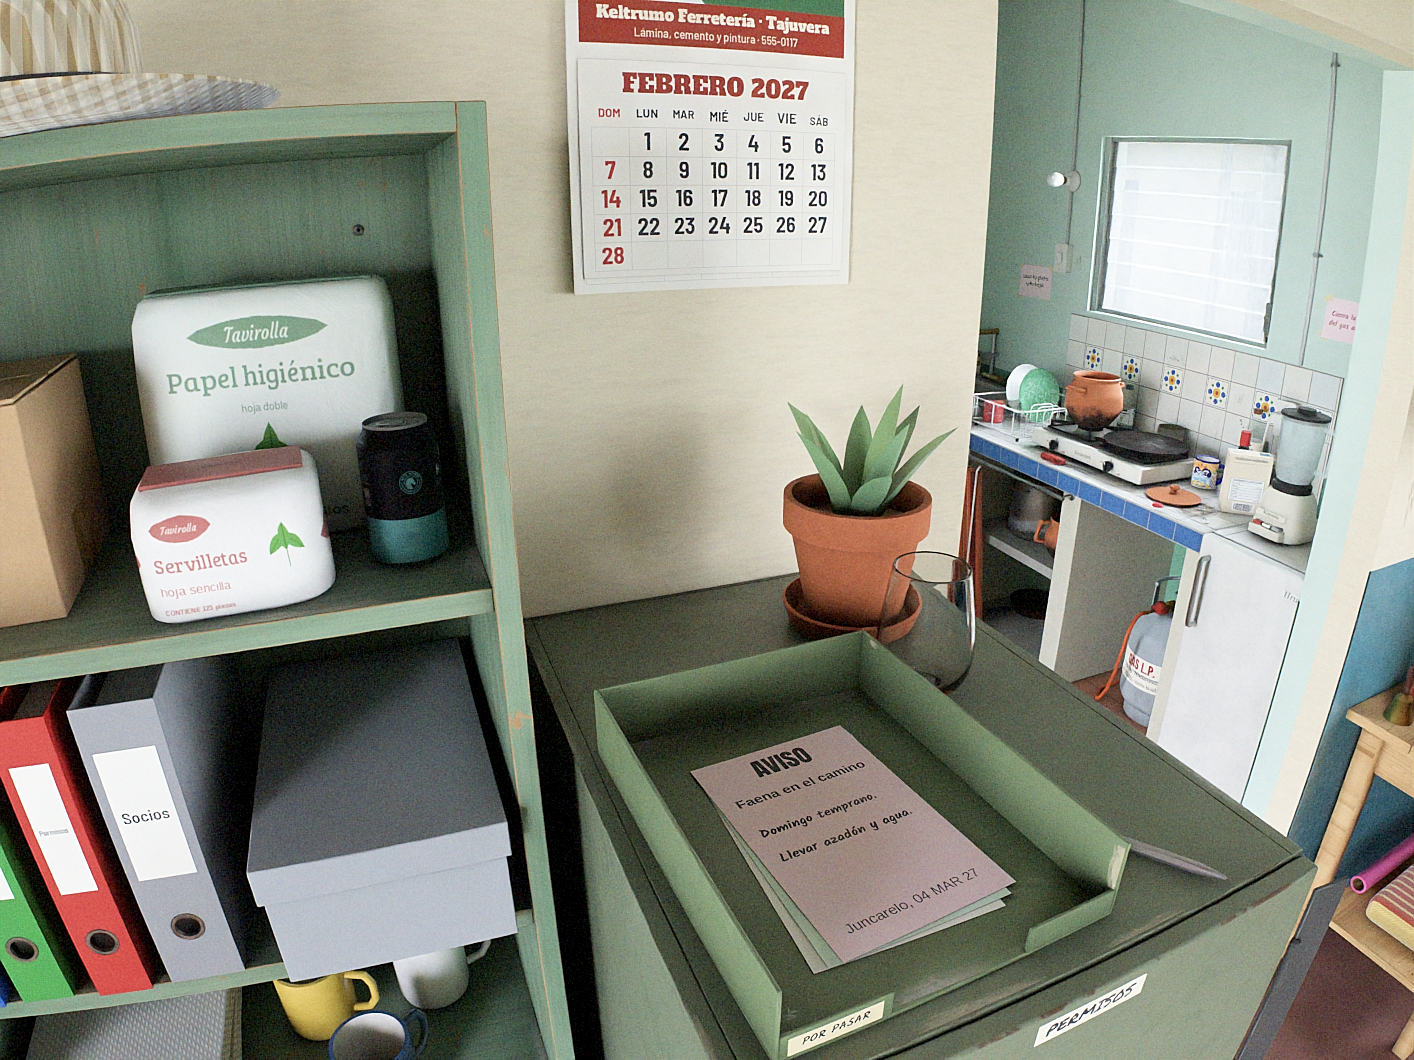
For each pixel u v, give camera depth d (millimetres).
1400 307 1478
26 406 515
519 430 875
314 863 590
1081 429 3219
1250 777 1960
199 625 544
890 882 572
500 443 565
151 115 442
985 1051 460
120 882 585
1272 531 2357
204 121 437
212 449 643
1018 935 526
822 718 761
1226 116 2764
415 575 623
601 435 910
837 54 858
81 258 661
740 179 864
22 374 569
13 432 498
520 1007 942
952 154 954
